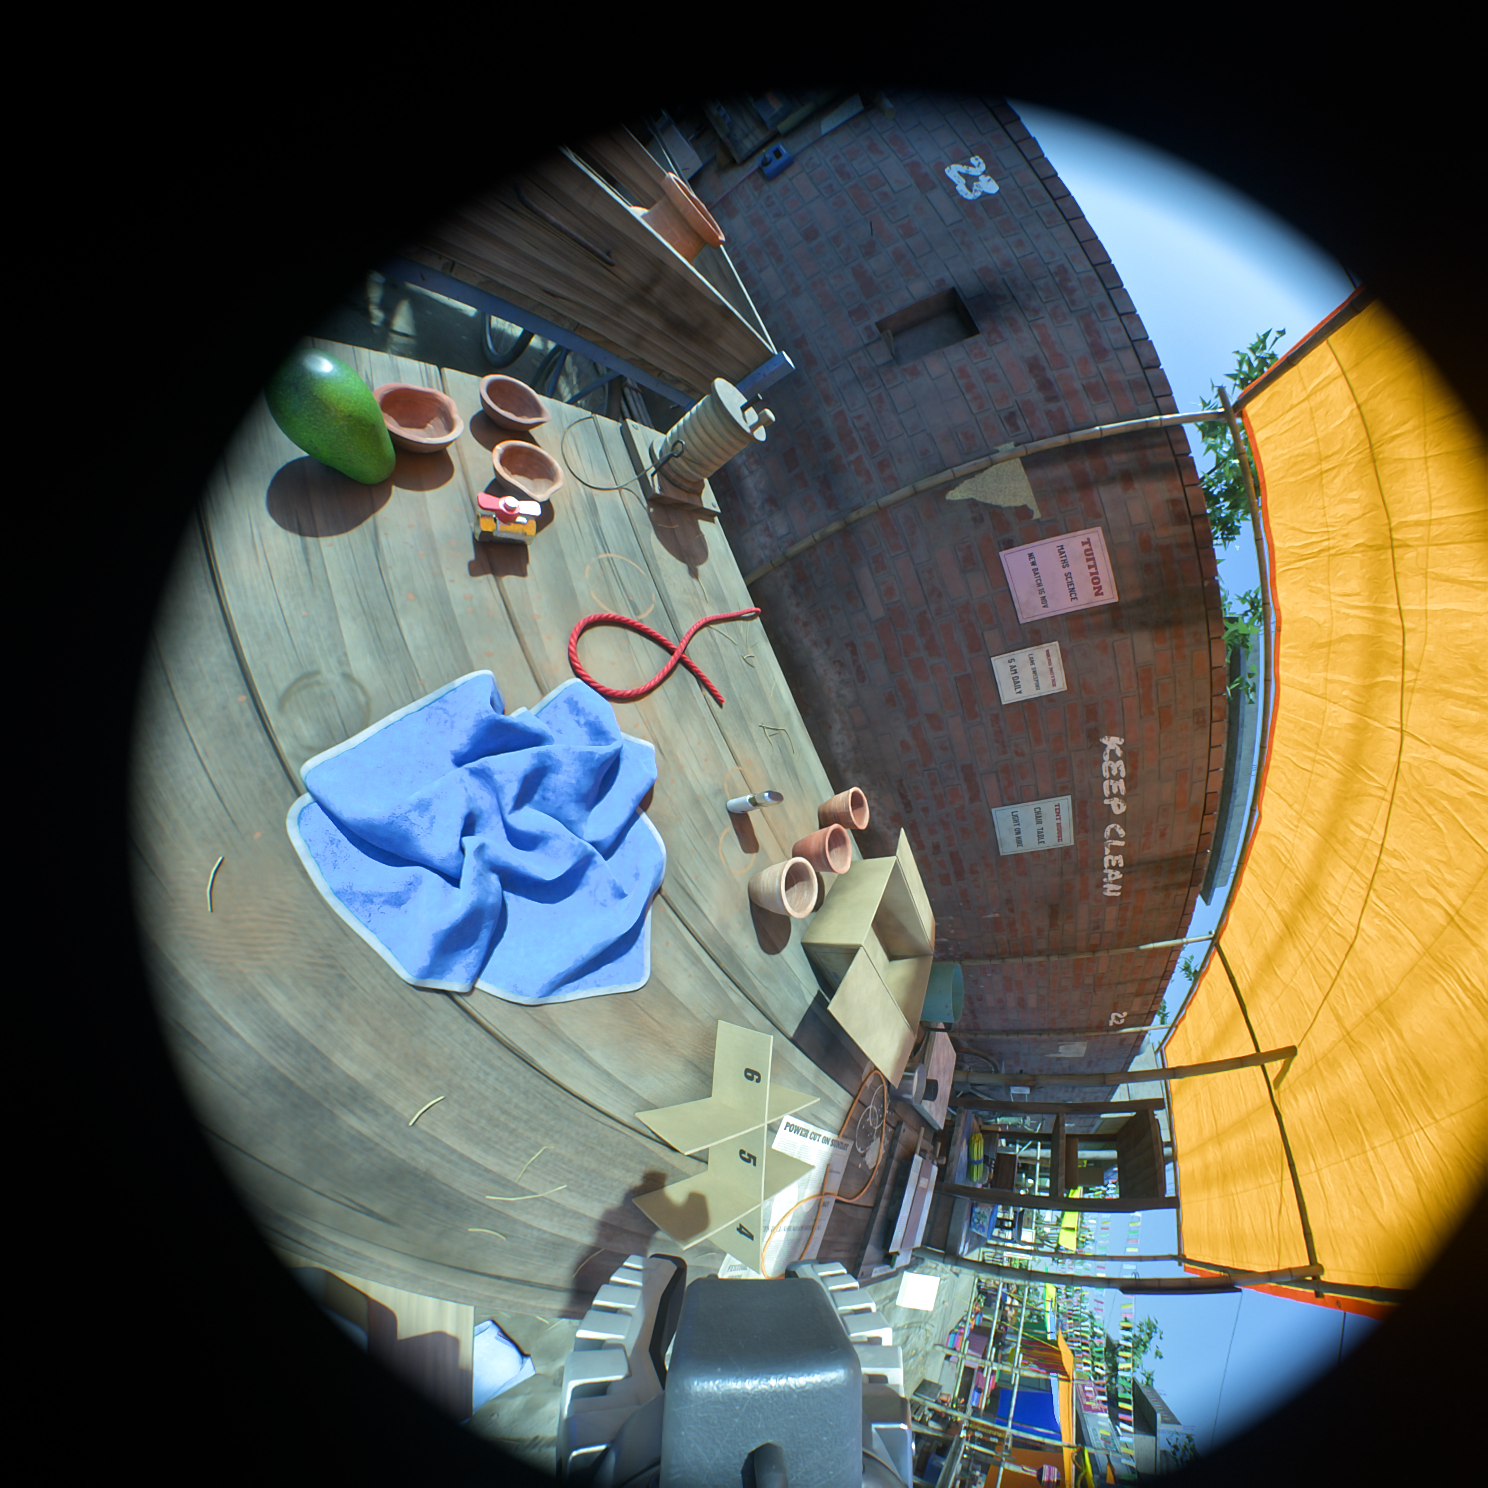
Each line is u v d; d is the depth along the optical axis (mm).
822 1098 449
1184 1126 1350
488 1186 92
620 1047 227
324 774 71
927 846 1849
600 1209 146
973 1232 1012
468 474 124
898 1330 1325
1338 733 513
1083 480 779
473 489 133
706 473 342
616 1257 130
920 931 696
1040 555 984
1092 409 615
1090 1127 3745
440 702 139
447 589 136
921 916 691
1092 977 1969
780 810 509
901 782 1696
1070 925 1805
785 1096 324
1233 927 1241
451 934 123
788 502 1133
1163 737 1144
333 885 74
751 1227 199
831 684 1541
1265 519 524
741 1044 303
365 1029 72
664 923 304
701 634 403
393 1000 93
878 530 1119
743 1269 215
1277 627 683
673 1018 283
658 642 339
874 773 1721
